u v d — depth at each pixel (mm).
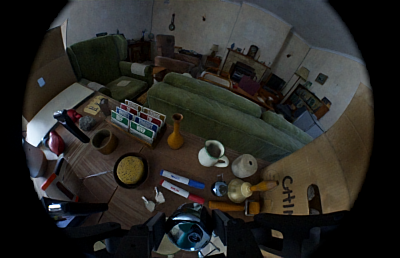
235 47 2193
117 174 178
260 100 1572
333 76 794
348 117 55
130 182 176
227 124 396
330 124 872
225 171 291
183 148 315
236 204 204
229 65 2521
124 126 276
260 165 331
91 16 630
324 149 107
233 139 440
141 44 2164
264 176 270
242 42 2029
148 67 988
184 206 73
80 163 164
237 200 220
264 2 917
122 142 266
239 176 263
